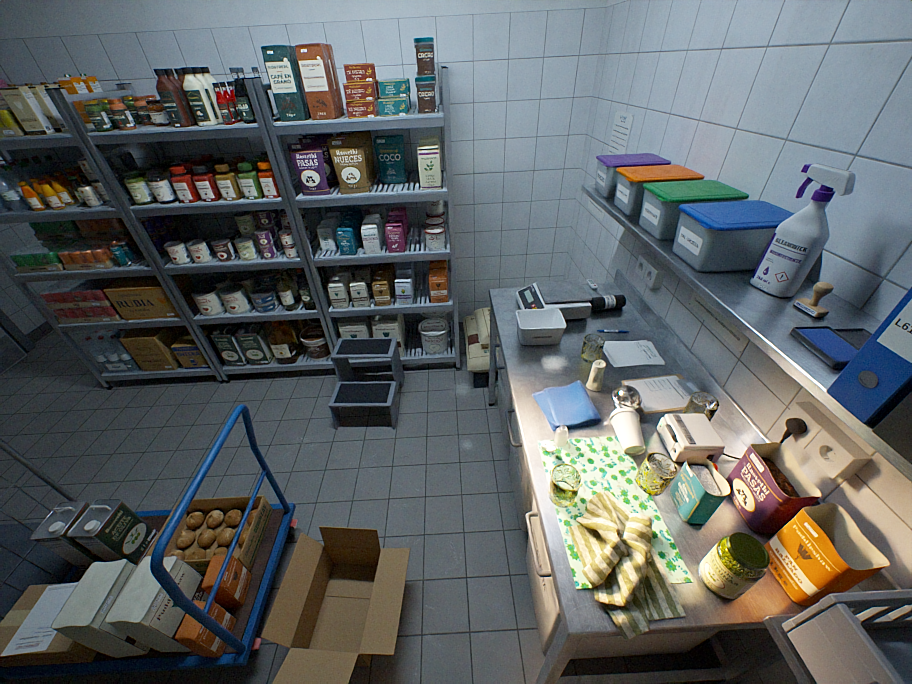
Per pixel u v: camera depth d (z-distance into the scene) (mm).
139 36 1938
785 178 973
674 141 1426
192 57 1998
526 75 2100
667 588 841
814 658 551
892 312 520
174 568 1281
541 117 2229
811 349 703
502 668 1417
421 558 1744
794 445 989
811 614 552
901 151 725
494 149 2327
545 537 957
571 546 925
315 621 1550
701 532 942
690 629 798
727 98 1153
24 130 1800
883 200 759
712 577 816
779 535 833
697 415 1138
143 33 1931
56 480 2171
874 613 561
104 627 1188
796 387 974
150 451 2310
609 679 1228
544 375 1429
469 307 3044
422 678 1404
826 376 650
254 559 1581
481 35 1985
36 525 1782
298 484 2082
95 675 1452
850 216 822
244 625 1399
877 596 517
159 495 2065
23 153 2248
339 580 1678
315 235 2513
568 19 1957
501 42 2006
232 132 1790
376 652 1310
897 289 743
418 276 2817
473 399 2546
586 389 1360
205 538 1608
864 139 787
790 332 748
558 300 1667
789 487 891
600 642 1209
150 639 1232
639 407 1280
